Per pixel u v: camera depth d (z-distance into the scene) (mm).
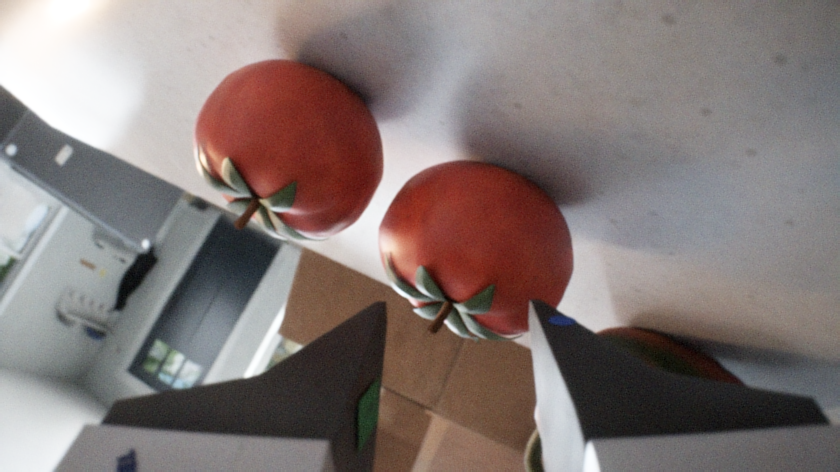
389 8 122
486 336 161
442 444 1088
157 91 256
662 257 165
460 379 532
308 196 148
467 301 146
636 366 91
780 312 157
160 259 6173
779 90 88
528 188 150
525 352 512
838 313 140
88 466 68
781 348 179
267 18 150
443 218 144
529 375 513
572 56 108
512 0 103
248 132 141
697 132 109
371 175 159
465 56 126
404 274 156
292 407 82
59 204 4852
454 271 144
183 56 203
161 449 71
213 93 157
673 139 115
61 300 5092
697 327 199
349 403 86
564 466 85
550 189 162
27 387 4544
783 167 104
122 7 188
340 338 110
